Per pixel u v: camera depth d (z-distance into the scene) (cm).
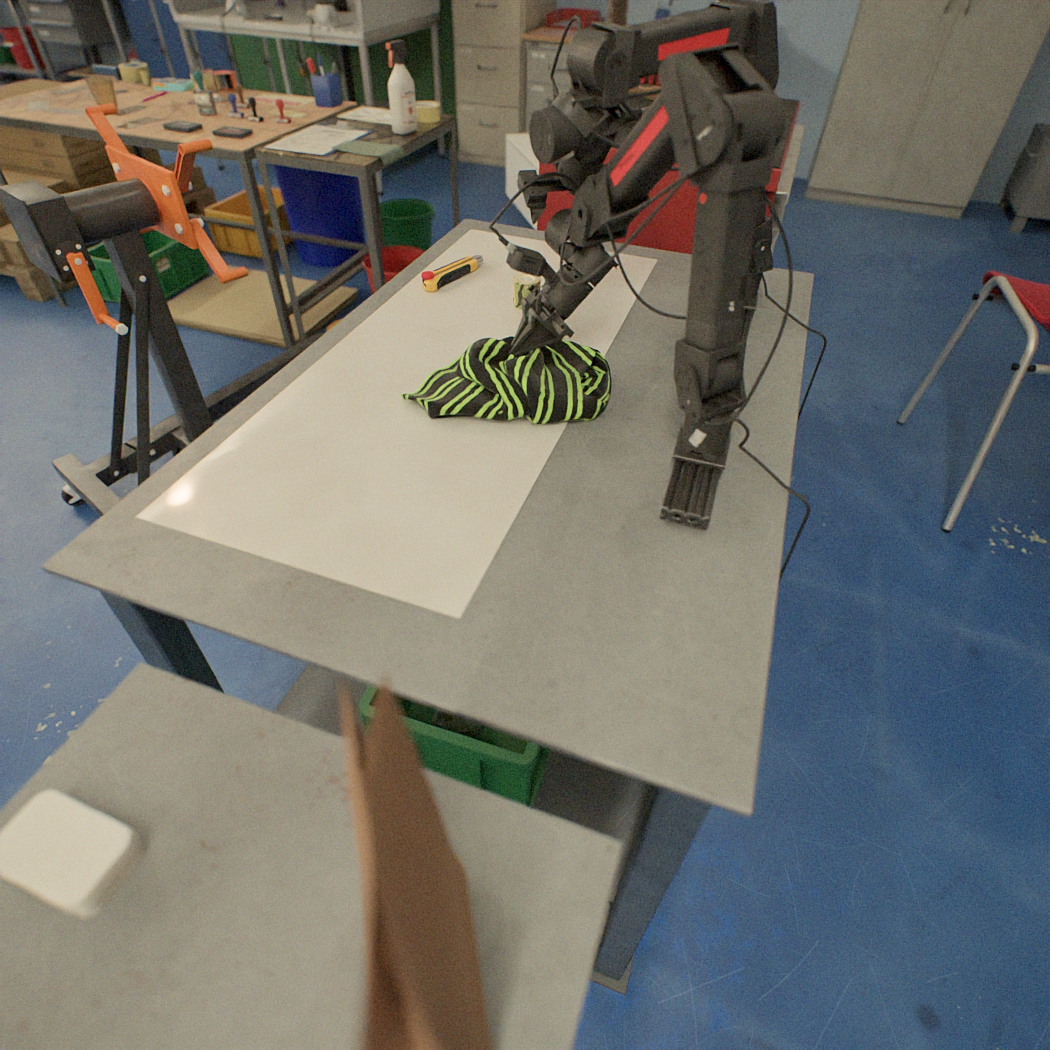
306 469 88.1
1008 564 189.5
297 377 104.5
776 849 131.5
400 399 100.5
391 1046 31.4
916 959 118.4
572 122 82.0
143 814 55.4
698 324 77.8
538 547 78.8
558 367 106.0
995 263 347.0
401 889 30.4
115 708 62.3
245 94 261.6
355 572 75.2
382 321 118.3
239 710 62.5
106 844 50.7
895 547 193.4
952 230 380.3
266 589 73.2
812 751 146.7
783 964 117.3
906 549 192.9
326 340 113.1
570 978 47.7
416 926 31.3
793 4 388.0
